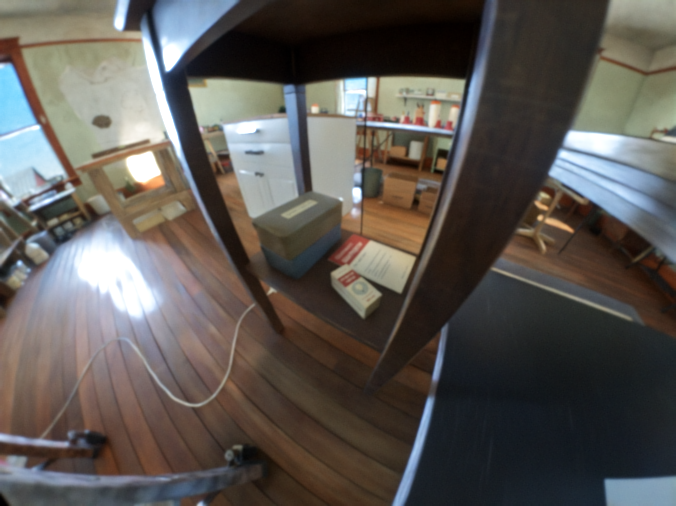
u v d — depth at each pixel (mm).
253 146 951
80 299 603
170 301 725
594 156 121
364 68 292
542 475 162
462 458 228
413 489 196
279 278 397
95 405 293
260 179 1085
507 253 1127
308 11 189
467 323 486
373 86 2810
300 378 539
